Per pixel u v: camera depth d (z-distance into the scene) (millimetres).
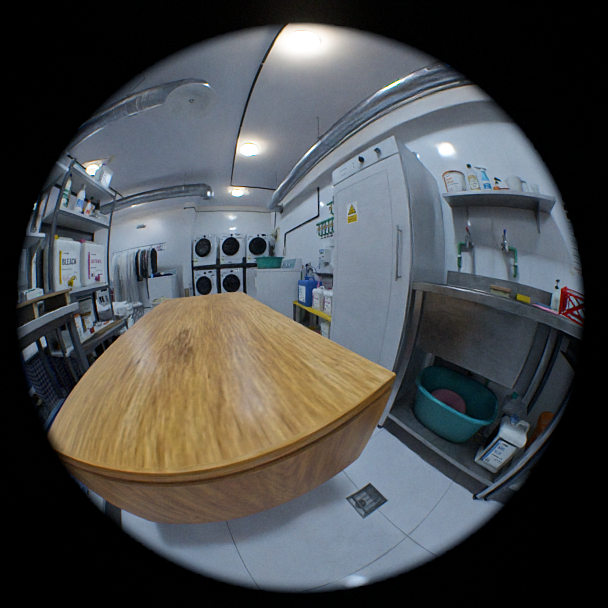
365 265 854
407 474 400
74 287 308
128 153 628
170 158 1304
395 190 567
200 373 277
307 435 168
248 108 830
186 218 3305
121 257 2434
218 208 3942
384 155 535
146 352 309
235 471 116
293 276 2338
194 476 88
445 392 642
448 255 795
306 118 1099
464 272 691
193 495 86
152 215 3025
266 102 775
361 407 222
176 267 3827
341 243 1015
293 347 418
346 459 299
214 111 731
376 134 951
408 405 734
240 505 138
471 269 648
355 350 992
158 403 171
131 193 1633
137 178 1317
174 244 3635
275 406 219
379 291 786
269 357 365
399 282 666
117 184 1075
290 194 3151
